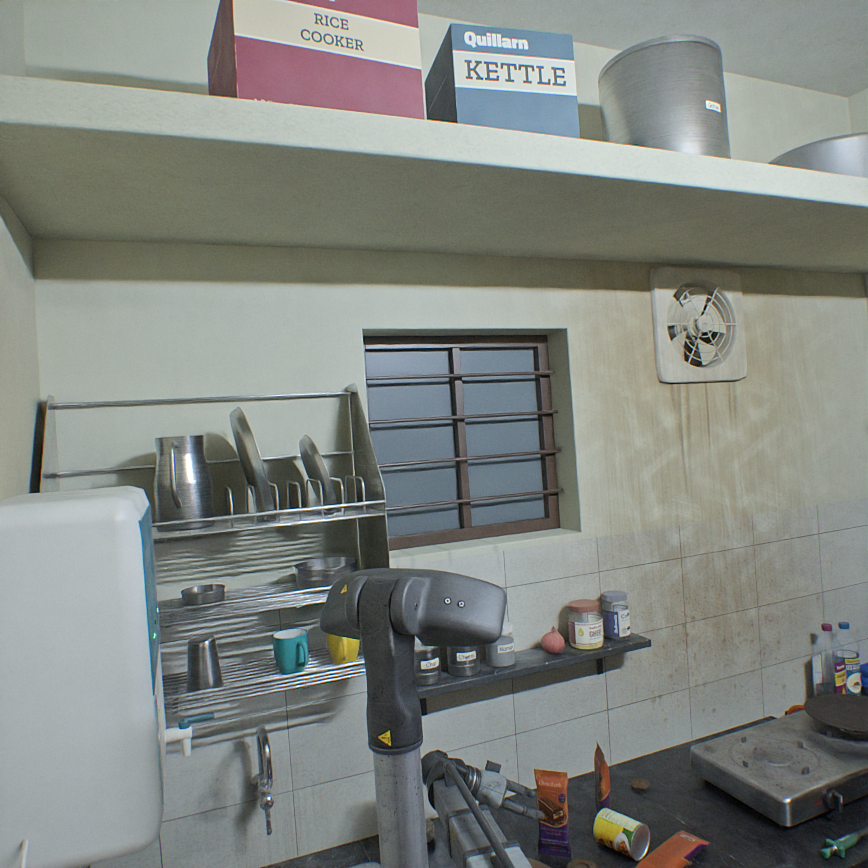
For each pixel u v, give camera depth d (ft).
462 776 4.347
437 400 6.120
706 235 5.654
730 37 6.324
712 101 4.949
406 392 6.012
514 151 3.920
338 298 5.344
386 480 5.916
